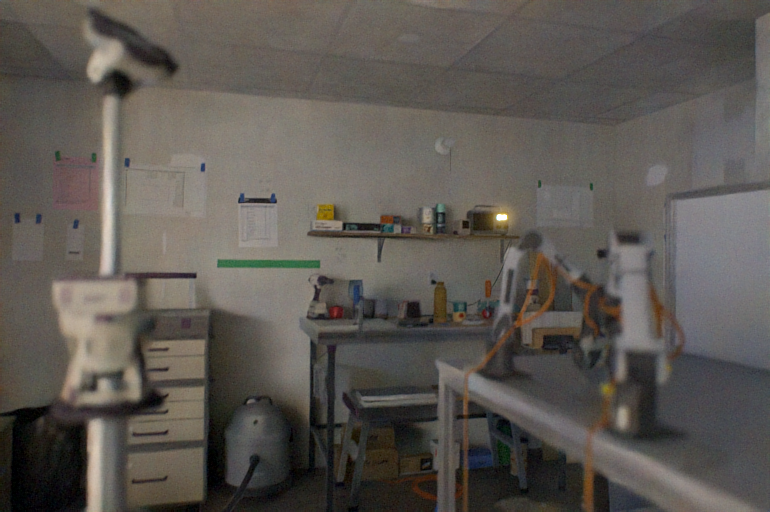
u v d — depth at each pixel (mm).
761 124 2107
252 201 3239
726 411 1389
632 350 1189
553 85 3010
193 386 2948
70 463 2715
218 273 3188
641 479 1087
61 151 2983
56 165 2976
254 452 2801
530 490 3024
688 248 2271
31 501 2640
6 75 2919
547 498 2925
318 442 2967
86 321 1136
